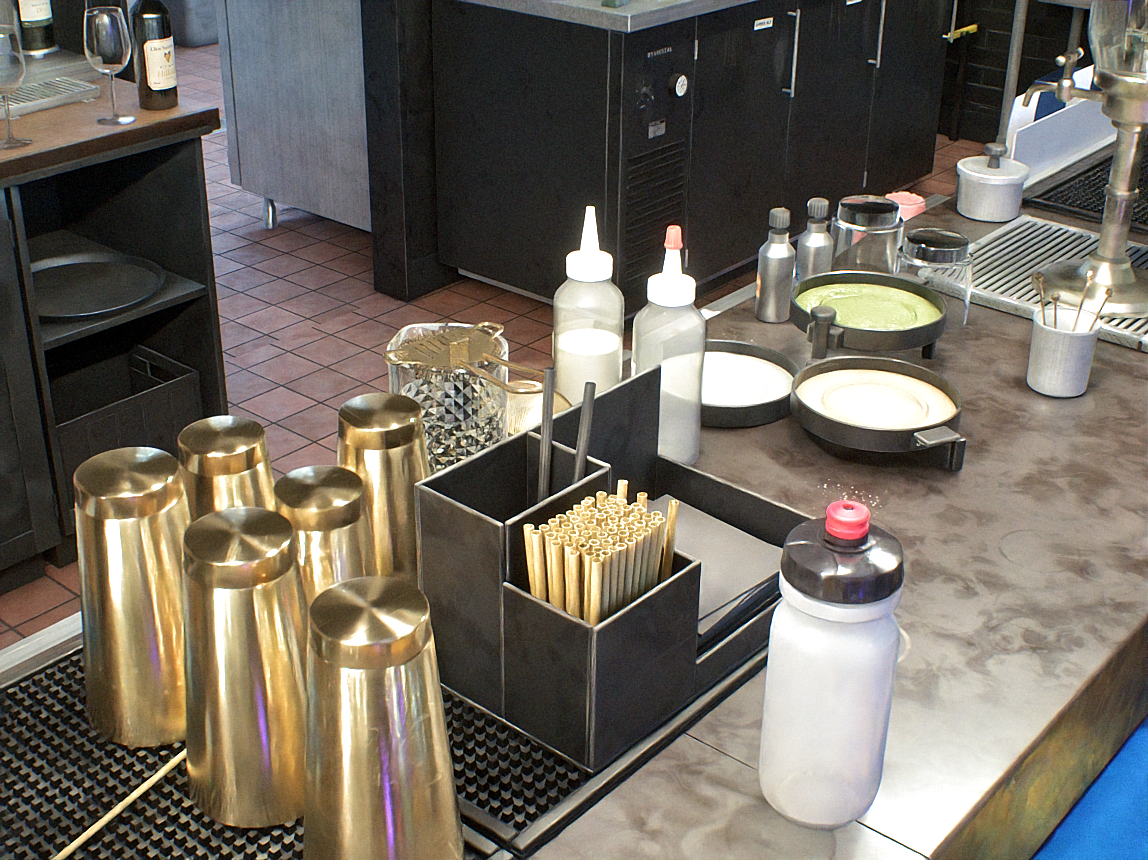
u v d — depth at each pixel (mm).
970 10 5743
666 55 3858
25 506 2914
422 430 1050
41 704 974
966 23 5773
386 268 4415
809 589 812
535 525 912
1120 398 1417
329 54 4407
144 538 881
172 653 915
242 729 843
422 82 4195
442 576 944
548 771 922
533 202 4094
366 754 765
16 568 3019
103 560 884
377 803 777
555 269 4127
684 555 937
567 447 977
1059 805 1056
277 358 4050
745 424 1349
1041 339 1401
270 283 4533
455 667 969
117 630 901
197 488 997
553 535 884
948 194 5378
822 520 851
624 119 3804
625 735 927
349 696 753
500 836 866
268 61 4601
